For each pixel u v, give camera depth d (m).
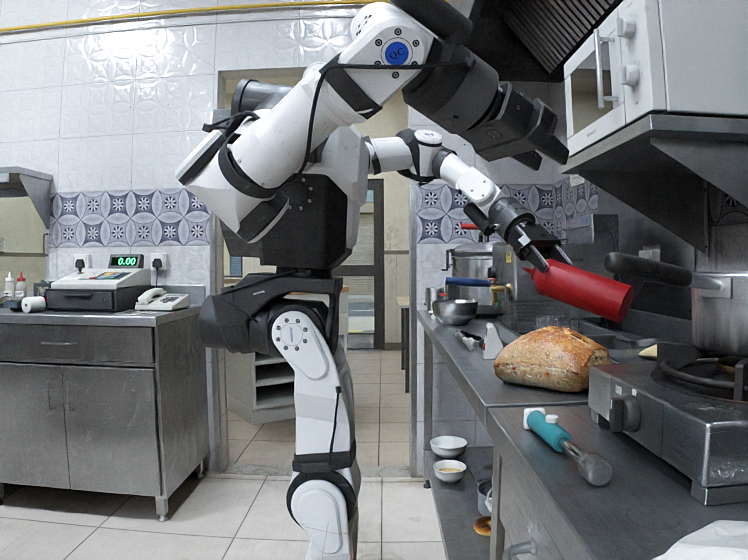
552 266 1.080
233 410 3.818
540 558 0.548
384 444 3.154
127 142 2.669
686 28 0.886
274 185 0.589
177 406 2.243
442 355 1.461
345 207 1.001
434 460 2.358
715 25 0.885
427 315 2.275
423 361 2.643
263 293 1.032
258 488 2.491
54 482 2.055
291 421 3.623
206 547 1.911
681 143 0.925
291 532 2.060
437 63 0.510
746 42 0.884
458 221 2.639
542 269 1.073
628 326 1.619
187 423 2.354
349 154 0.970
